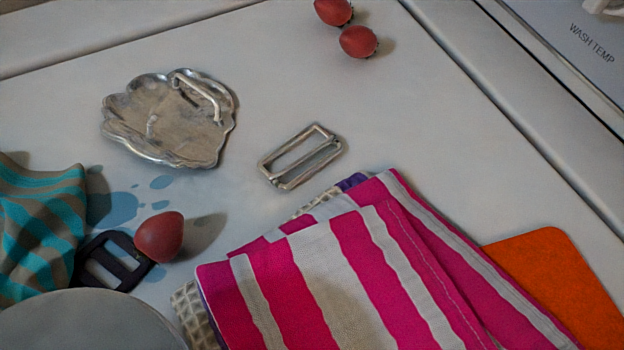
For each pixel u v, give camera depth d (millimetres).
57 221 302
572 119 362
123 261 304
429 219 310
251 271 276
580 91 372
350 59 395
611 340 275
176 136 350
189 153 342
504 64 391
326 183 334
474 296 278
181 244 295
